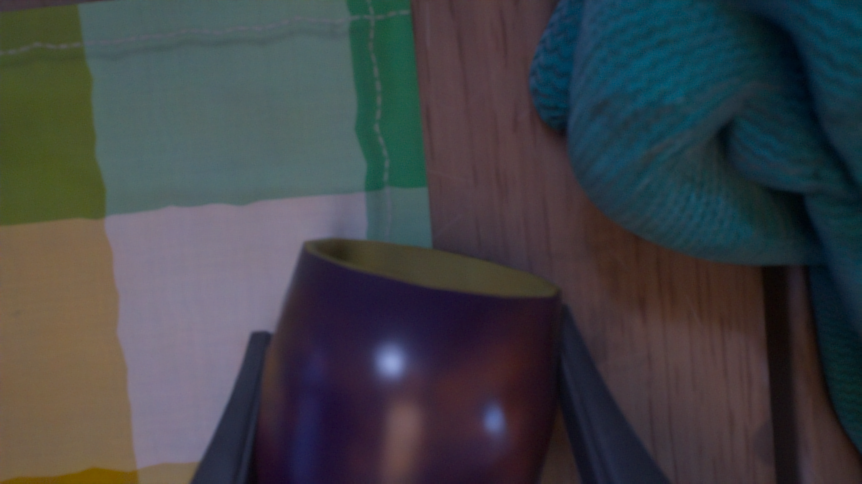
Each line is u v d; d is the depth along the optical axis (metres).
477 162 0.152
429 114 0.152
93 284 0.156
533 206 0.152
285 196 0.153
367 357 0.102
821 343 0.150
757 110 0.092
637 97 0.090
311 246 0.118
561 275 0.153
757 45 0.085
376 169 0.152
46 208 0.155
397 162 0.152
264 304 0.155
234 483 0.108
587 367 0.122
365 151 0.152
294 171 0.153
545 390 0.111
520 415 0.107
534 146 0.151
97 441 0.158
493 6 0.150
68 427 0.158
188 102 0.152
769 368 0.167
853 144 0.083
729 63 0.086
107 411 0.158
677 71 0.087
